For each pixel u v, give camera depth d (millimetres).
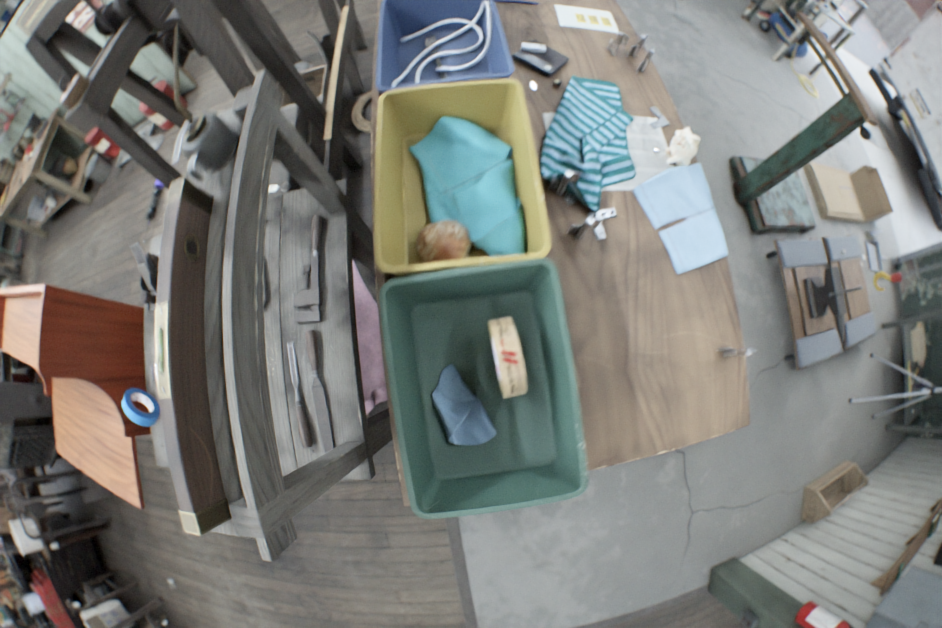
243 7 498
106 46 301
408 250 676
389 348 518
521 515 1420
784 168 1174
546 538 1404
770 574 1085
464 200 671
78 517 1301
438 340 654
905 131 1882
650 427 637
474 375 646
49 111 903
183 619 1251
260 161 399
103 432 736
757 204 1519
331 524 1407
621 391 647
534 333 656
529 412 637
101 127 480
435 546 1399
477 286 602
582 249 682
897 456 1274
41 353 397
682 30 1811
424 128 693
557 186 682
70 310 510
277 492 356
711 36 1819
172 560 1328
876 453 1397
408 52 748
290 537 351
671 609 1326
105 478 711
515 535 1407
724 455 1443
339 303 749
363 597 1353
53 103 881
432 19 714
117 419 744
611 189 699
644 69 739
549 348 599
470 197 673
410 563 1385
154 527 1356
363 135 1653
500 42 611
